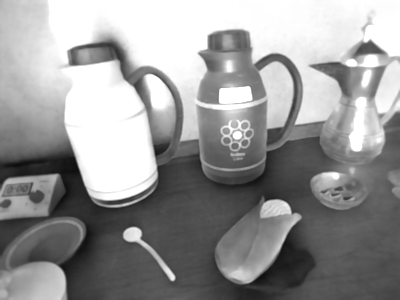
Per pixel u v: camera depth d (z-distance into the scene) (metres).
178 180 0.511
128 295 0.297
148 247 0.340
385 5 0.561
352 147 0.492
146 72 0.416
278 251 0.311
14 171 0.543
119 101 0.389
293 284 0.293
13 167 0.542
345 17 0.556
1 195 0.452
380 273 0.294
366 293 0.274
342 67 0.460
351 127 0.490
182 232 0.383
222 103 0.413
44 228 0.395
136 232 0.386
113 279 0.318
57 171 0.562
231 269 0.272
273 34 0.547
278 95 0.609
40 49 0.480
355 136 0.488
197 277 0.313
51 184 0.460
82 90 0.380
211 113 0.426
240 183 0.479
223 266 0.276
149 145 0.453
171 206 0.440
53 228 0.396
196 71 0.551
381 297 0.270
